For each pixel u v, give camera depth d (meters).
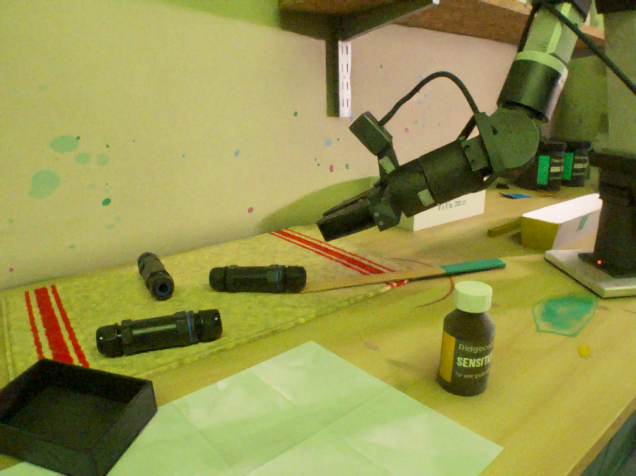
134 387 0.330
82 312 0.497
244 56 0.700
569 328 0.448
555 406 0.332
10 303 0.518
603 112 1.539
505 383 0.365
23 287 0.578
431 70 0.953
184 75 0.652
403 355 0.414
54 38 0.535
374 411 0.338
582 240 0.733
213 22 0.656
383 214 0.428
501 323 0.466
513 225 0.795
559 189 1.140
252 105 0.730
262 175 0.774
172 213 0.695
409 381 0.374
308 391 0.364
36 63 0.531
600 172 0.558
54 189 0.584
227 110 0.707
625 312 0.475
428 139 0.999
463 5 0.661
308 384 0.374
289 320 0.477
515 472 0.271
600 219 0.567
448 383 0.356
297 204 0.832
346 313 0.499
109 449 0.275
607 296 0.508
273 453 0.297
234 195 0.752
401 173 0.468
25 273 0.585
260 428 0.322
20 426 0.304
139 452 0.295
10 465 0.274
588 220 0.728
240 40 0.689
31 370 0.333
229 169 0.735
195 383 0.376
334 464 0.287
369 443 0.305
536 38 0.430
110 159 0.620
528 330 0.449
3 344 0.431
